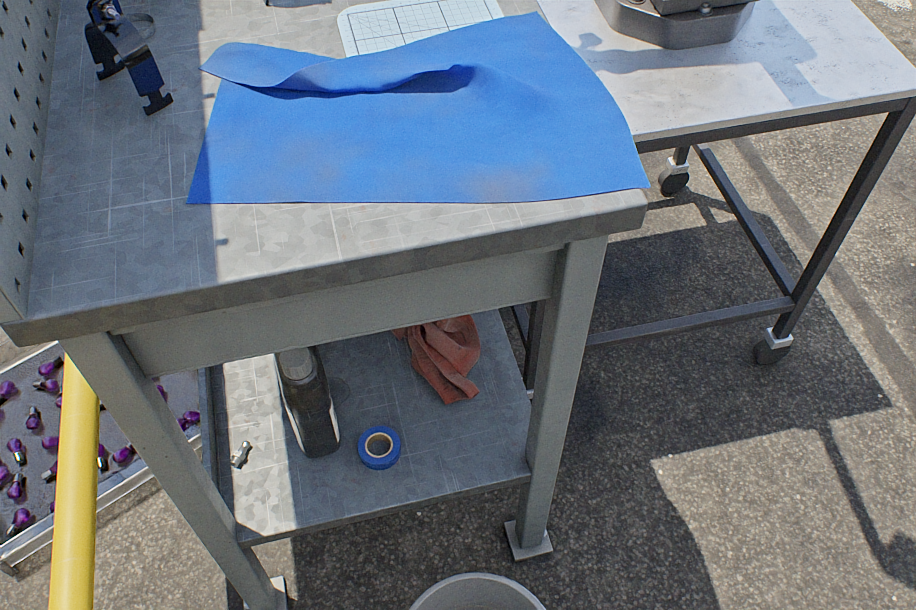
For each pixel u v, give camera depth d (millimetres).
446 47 814
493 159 715
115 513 1423
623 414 1536
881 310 1682
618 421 1526
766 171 1943
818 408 1539
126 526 1408
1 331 1671
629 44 1123
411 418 1194
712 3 1085
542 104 751
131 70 725
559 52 812
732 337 1643
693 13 1089
